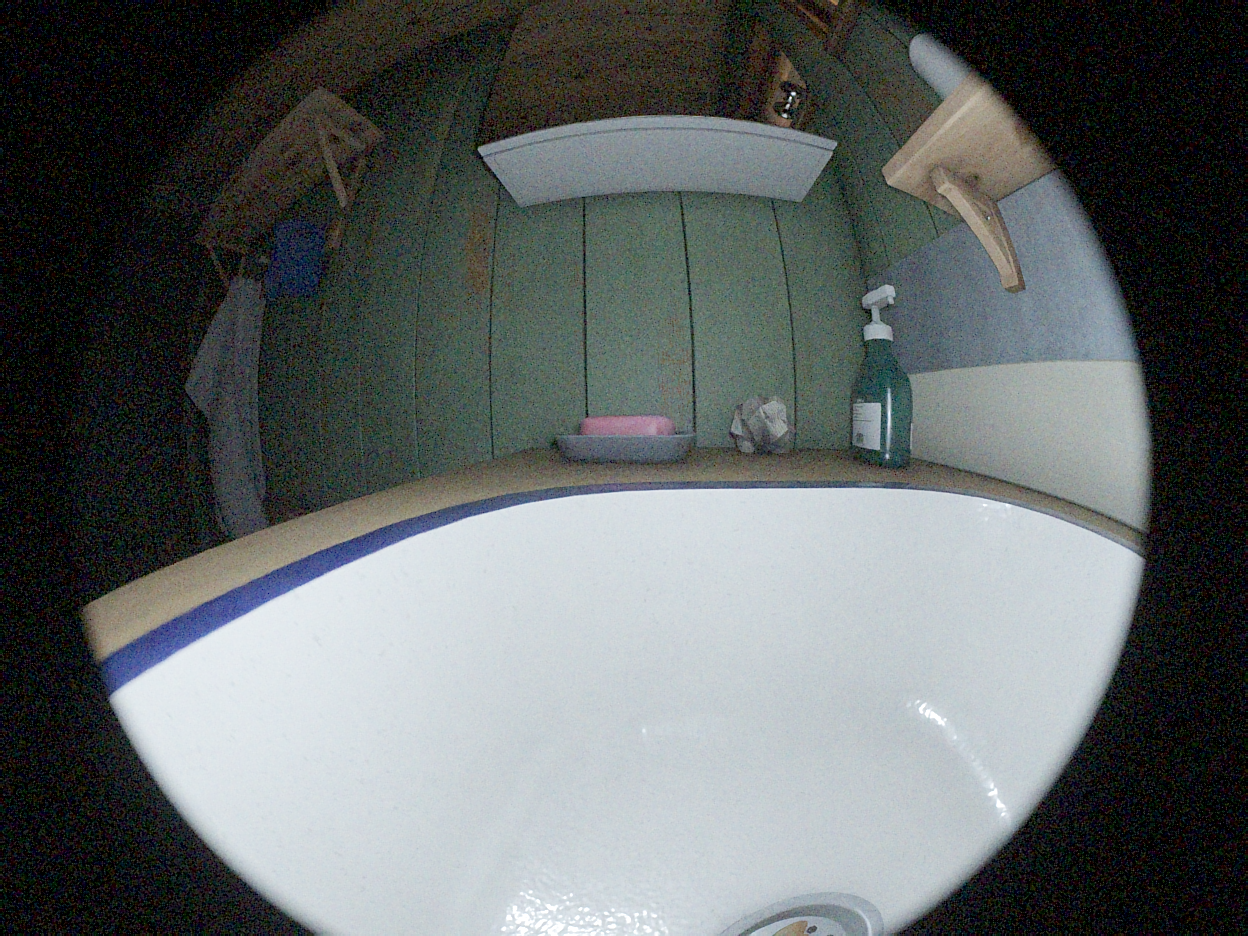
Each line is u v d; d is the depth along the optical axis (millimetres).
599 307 407
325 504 539
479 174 391
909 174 111
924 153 79
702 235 369
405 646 83
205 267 499
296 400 517
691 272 381
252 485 513
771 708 143
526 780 106
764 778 108
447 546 106
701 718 146
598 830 90
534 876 61
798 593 151
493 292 423
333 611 62
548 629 140
